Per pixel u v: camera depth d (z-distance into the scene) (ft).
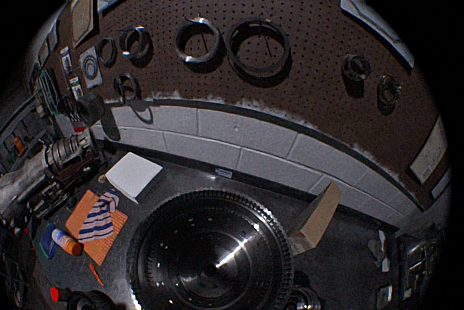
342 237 1.779
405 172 0.712
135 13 0.540
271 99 1.175
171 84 1.341
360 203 1.712
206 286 1.420
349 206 1.891
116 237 1.717
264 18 0.504
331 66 0.642
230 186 2.385
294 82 0.944
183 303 0.882
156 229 0.848
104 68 1.190
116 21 0.568
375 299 0.808
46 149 1.345
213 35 0.799
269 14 0.490
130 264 0.563
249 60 0.932
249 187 2.388
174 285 1.035
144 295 0.540
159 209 0.793
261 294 0.686
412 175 0.612
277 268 0.709
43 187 1.360
